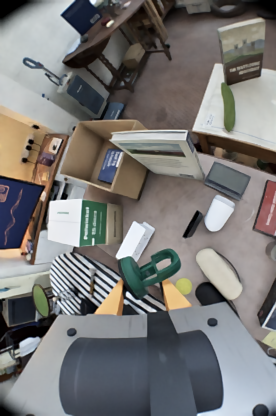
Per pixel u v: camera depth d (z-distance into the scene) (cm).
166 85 133.3
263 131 35.2
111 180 56.6
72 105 143.2
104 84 150.7
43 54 92.0
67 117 116.0
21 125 111.1
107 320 8.8
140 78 150.4
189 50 123.4
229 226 38.7
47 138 129.9
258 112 35.8
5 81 64.7
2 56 67.3
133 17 88.7
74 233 38.9
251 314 33.0
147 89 143.8
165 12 127.9
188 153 26.9
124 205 55.1
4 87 66.3
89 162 60.8
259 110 35.6
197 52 118.9
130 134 27.6
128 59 141.1
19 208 103.2
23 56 80.3
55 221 43.8
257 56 27.7
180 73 126.8
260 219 33.9
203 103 44.2
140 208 51.9
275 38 78.2
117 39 137.6
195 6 107.9
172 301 12.5
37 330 164.9
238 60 30.2
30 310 128.4
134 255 46.0
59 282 62.0
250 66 31.6
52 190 129.3
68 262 59.2
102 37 78.8
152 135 25.4
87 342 5.5
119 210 53.2
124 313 43.6
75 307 56.2
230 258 37.7
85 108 134.1
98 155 63.3
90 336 7.4
